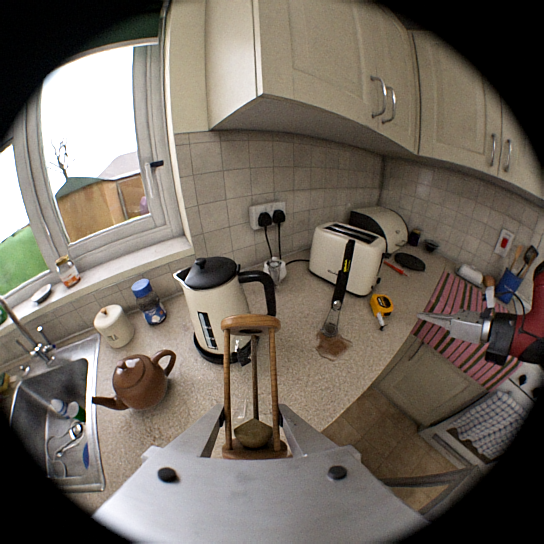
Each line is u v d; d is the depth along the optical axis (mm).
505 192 363
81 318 443
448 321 282
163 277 583
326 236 590
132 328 478
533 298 103
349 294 606
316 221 869
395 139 453
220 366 405
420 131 499
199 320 355
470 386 408
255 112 315
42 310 338
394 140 453
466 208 611
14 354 251
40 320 332
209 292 321
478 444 249
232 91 268
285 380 372
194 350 443
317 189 776
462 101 250
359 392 325
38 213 315
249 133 501
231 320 145
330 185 807
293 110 303
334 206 892
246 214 652
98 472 136
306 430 87
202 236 599
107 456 177
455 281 616
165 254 573
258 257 778
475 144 313
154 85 354
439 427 520
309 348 440
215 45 226
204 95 369
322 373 378
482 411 287
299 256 849
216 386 361
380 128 389
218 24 172
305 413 304
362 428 838
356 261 533
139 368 279
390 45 219
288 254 865
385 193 1054
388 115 389
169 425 273
